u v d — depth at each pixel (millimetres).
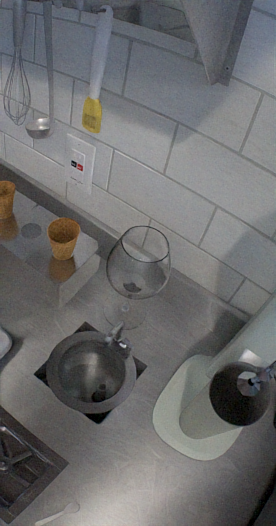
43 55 568
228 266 595
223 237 565
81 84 560
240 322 624
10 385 575
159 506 455
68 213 768
